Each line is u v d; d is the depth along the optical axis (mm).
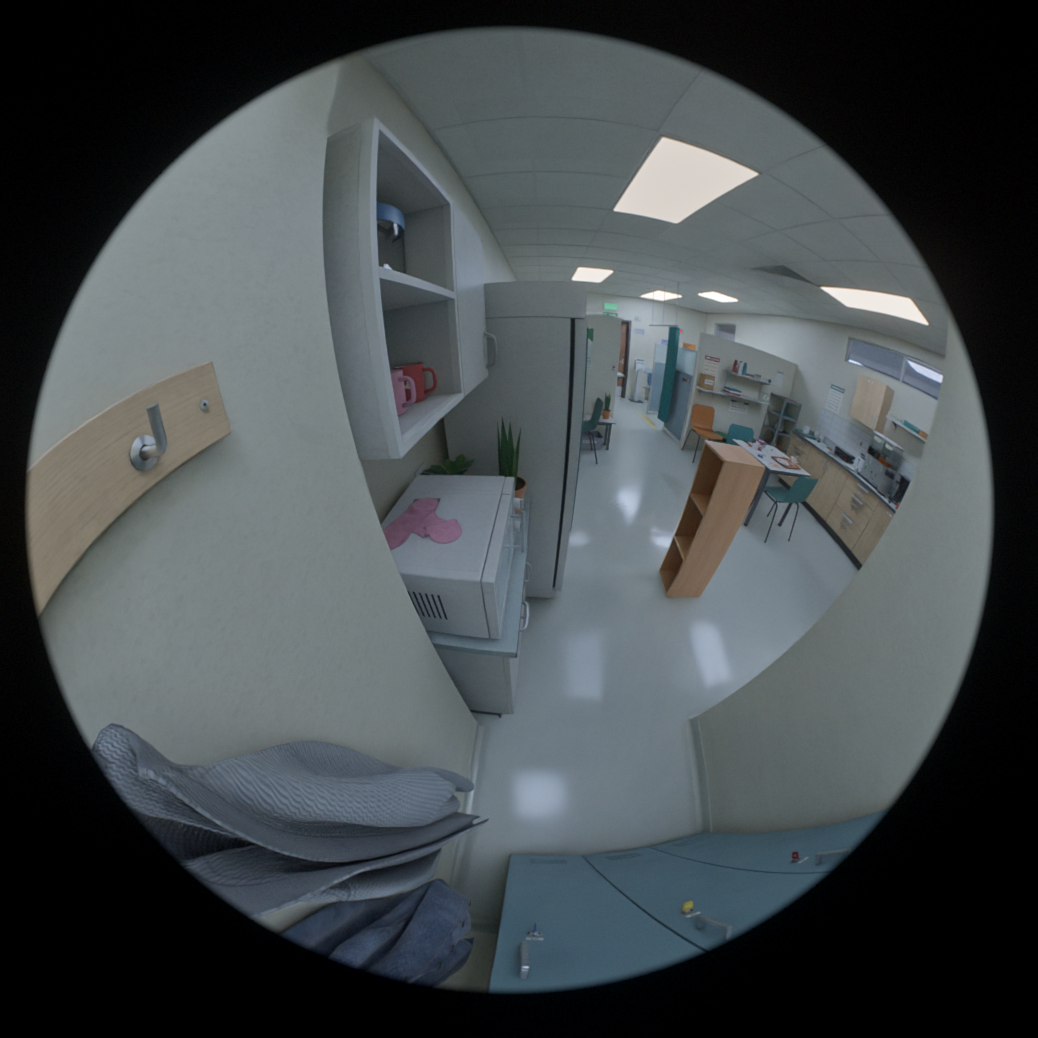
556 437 1222
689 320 5406
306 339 212
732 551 2142
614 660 1486
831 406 2196
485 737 1152
